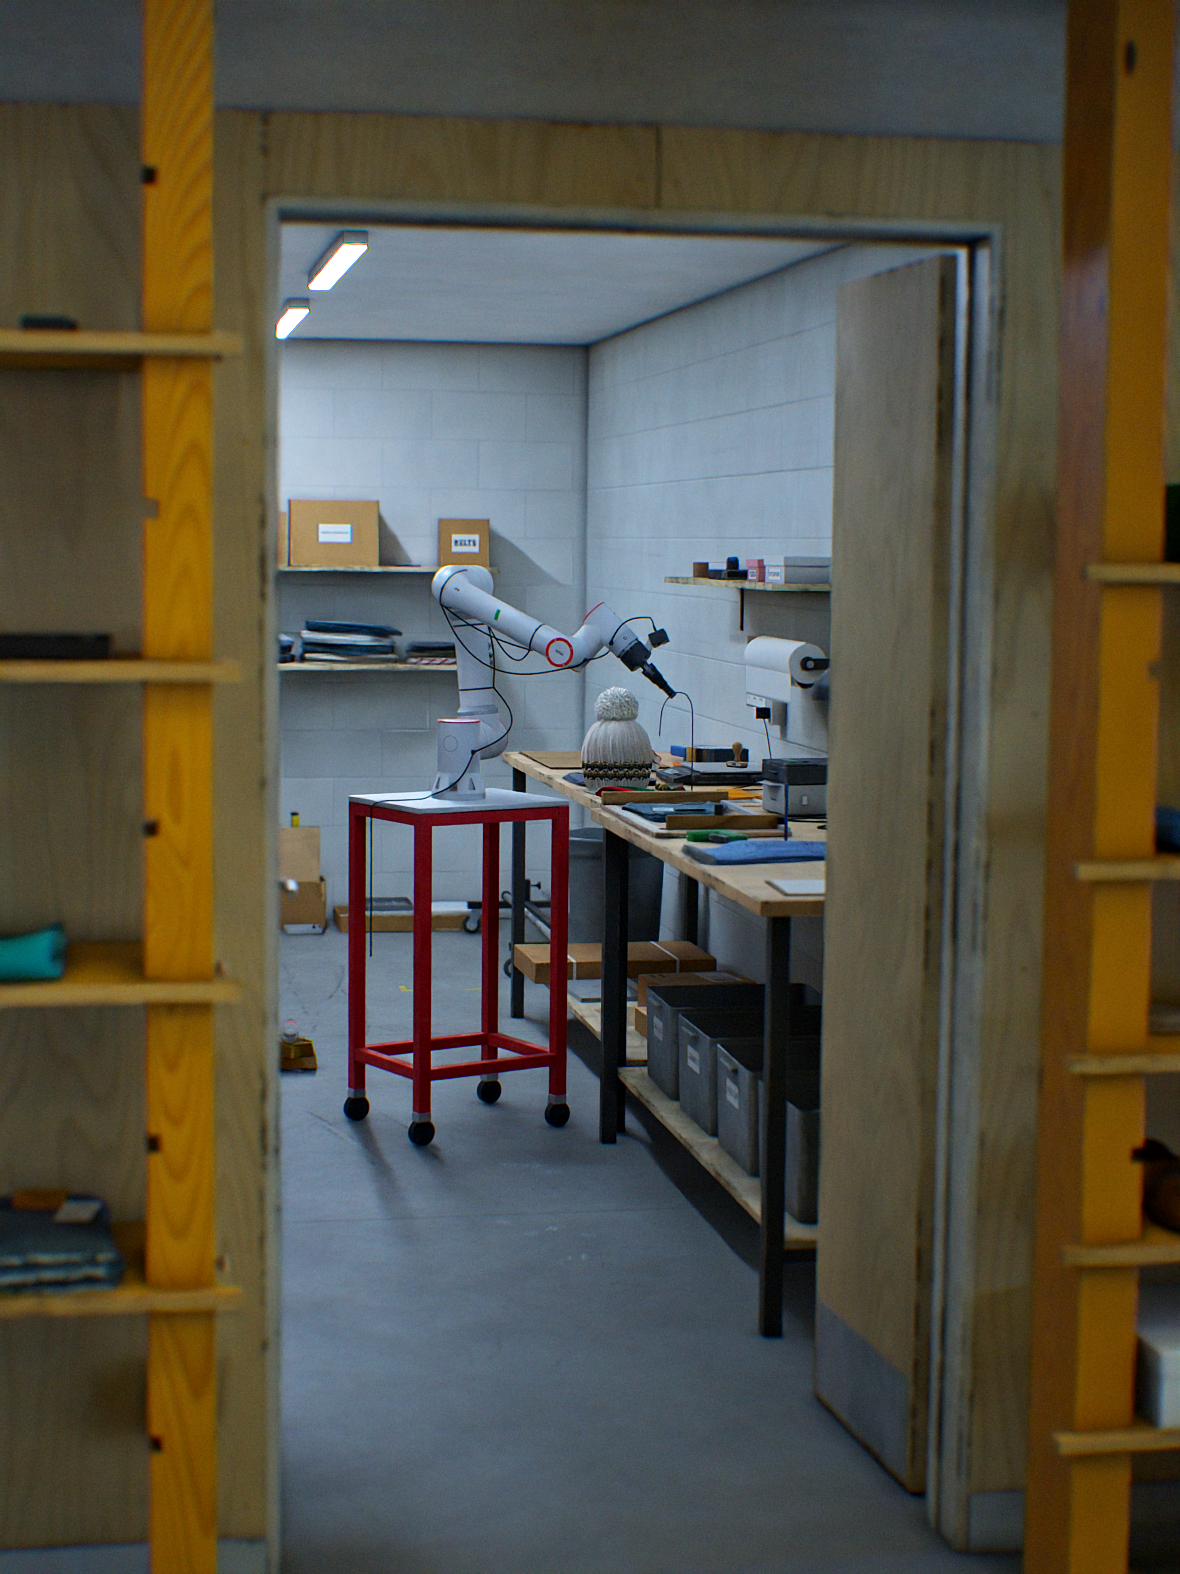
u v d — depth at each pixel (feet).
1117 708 11.965
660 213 12.526
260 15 12.108
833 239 12.974
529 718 36.066
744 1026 21.213
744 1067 18.930
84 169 11.999
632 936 29.464
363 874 23.248
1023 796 13.167
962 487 13.230
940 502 13.755
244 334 12.211
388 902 35.698
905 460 14.189
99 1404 12.582
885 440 14.507
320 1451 14.904
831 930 15.554
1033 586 13.067
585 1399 15.882
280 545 34.221
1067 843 12.340
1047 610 13.093
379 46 12.226
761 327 26.387
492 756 23.529
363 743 35.665
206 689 11.172
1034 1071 13.325
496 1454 14.896
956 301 13.665
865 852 14.924
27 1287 11.340
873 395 14.698
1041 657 13.112
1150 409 11.852
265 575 12.341
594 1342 17.027
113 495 12.171
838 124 12.678
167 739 11.162
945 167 12.768
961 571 13.270
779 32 12.578
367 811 22.961
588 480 35.767
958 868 13.416
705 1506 14.120
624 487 33.323
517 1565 13.265
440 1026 28.124
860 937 15.026
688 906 28.919
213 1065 11.339
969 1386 13.433
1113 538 11.880
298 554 34.255
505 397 35.563
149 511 12.209
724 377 27.963
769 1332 17.191
